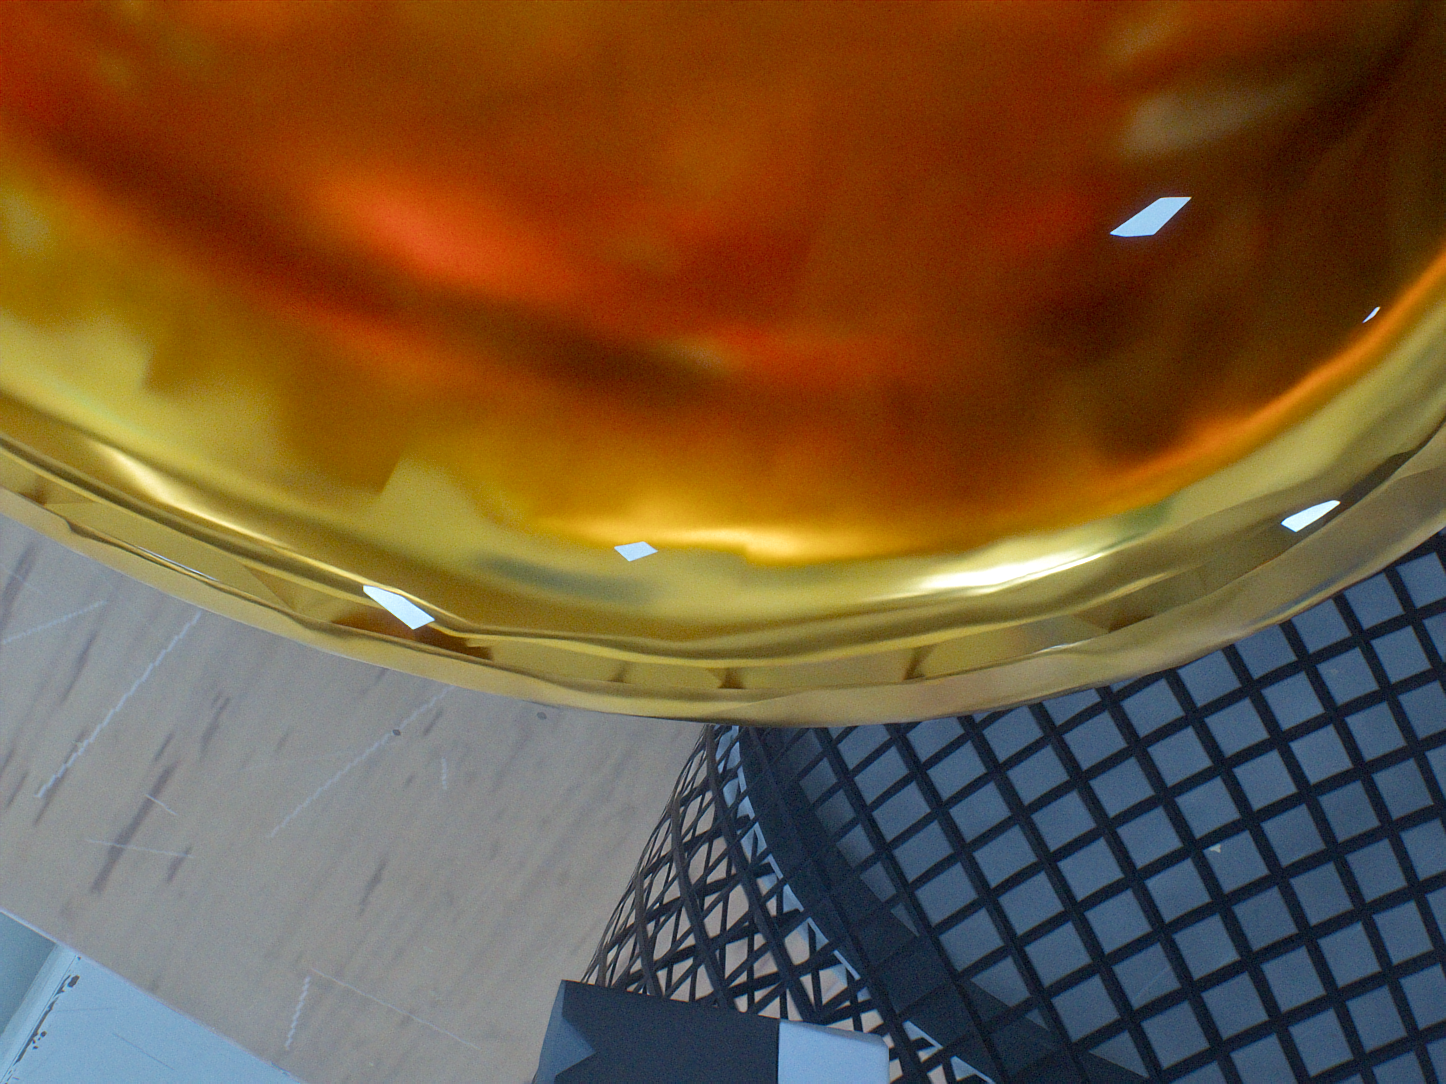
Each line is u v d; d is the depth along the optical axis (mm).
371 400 158
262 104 164
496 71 167
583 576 153
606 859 333
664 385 156
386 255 161
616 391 157
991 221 154
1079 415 145
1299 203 139
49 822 357
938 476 148
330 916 352
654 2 170
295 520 156
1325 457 133
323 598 156
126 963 369
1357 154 136
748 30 169
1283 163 141
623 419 156
